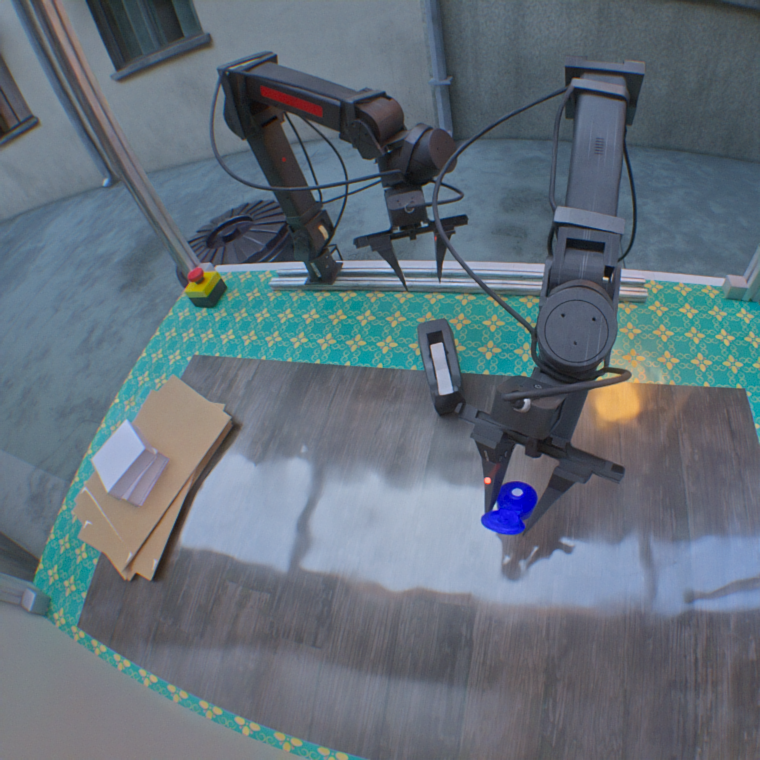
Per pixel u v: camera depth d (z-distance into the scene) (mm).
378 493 551
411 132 466
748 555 474
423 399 645
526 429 286
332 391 658
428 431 610
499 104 2701
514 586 472
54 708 179
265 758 294
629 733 354
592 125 363
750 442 578
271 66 457
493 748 351
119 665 360
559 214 368
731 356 681
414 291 799
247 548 493
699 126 2638
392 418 625
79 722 185
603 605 453
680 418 610
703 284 800
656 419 611
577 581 473
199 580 457
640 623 435
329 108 457
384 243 543
